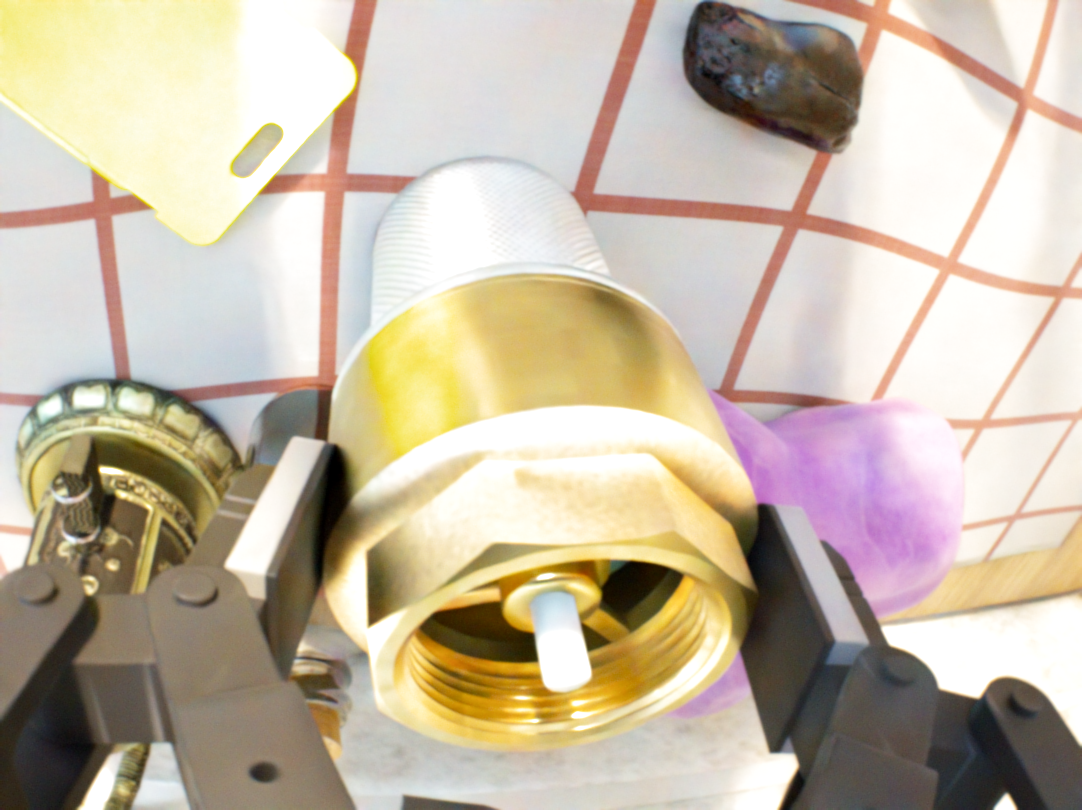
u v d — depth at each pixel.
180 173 0.173
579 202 0.199
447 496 0.107
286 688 0.069
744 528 0.125
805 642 0.101
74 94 0.156
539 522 0.099
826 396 0.253
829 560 0.120
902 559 0.199
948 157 0.202
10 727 0.062
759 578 0.123
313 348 0.214
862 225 0.214
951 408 0.268
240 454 0.233
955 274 0.229
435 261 0.155
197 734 0.061
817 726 0.095
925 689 0.086
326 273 0.201
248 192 0.180
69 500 0.165
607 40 0.173
